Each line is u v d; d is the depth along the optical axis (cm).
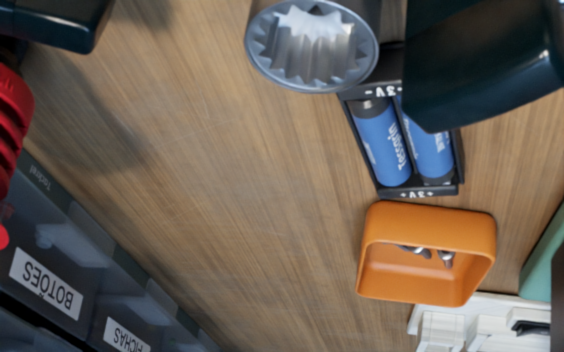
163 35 19.7
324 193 28.0
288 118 23.1
